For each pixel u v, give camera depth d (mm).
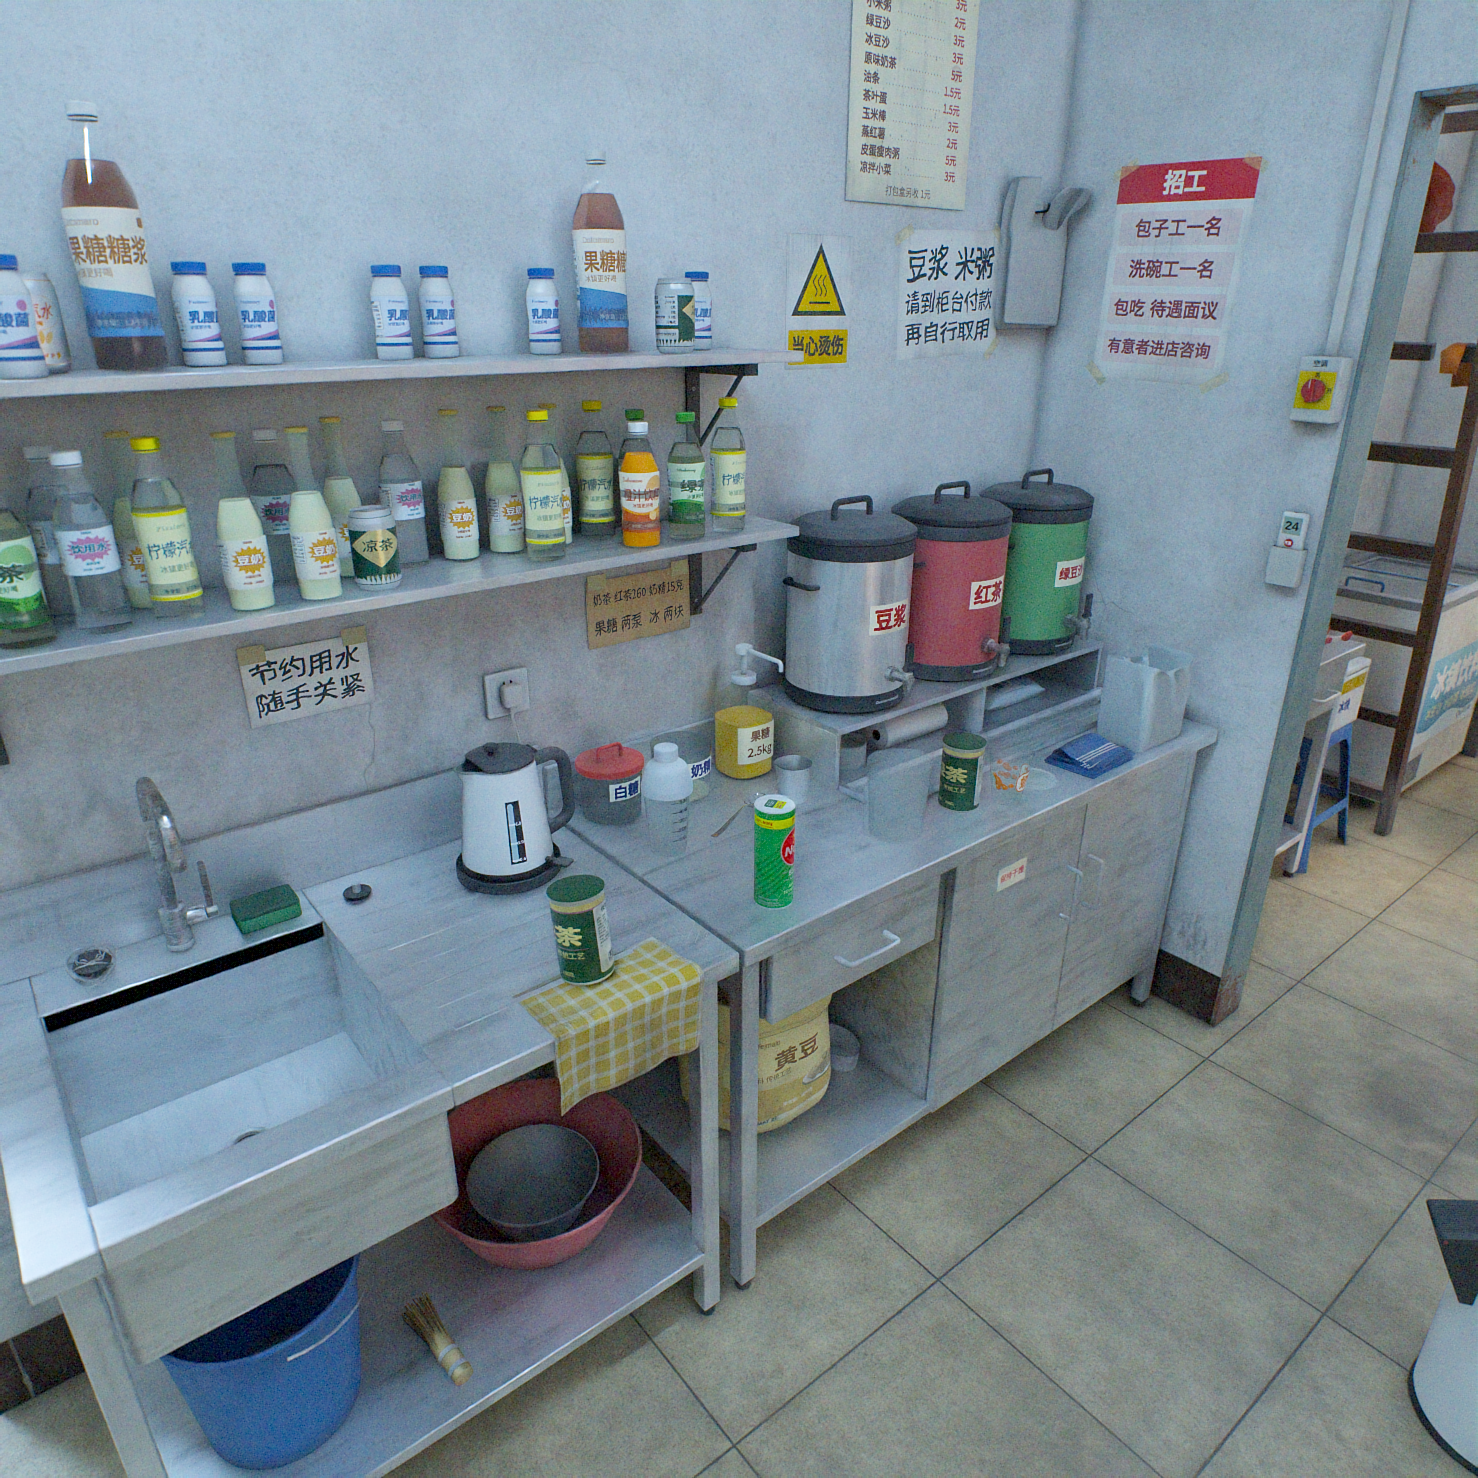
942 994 2016
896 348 2213
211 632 1326
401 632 1709
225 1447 1423
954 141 2129
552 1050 1373
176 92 1293
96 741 1469
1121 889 2368
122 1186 1420
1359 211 1911
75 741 1452
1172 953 2658
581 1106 1991
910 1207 2091
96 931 1536
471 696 1829
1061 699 2560
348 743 1711
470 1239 1654
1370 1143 2241
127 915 1557
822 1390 1732
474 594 1771
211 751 1575
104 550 1243
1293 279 2044
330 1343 1418
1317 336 2035
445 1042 1363
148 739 1513
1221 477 2257
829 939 1704
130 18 1241
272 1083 1618
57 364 1231
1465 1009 2671
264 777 1639
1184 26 2084
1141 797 2287
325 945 1655
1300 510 2143
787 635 2141
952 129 2116
